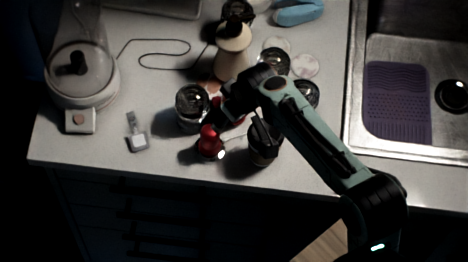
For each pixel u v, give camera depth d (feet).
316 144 3.224
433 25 5.941
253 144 4.687
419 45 6.057
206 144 4.805
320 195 4.951
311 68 5.267
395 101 5.848
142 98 5.130
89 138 5.003
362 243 3.183
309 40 5.365
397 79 5.912
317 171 3.310
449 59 6.023
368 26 5.960
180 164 4.967
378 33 6.072
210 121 5.093
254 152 4.762
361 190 3.037
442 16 5.842
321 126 3.311
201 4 5.398
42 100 5.087
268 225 6.002
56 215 7.913
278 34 5.370
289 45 5.328
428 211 4.997
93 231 6.472
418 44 6.060
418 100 5.861
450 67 5.997
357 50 5.345
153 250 6.757
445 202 4.963
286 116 3.366
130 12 5.375
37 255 7.747
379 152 5.057
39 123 5.024
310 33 5.386
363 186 3.053
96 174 5.376
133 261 7.109
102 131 5.026
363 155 5.054
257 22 5.398
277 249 6.384
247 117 5.118
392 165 5.041
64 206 6.011
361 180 3.107
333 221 5.693
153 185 5.444
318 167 3.276
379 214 3.002
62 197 5.843
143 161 4.962
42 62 7.909
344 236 5.053
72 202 5.915
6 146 8.169
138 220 6.117
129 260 7.095
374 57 5.995
